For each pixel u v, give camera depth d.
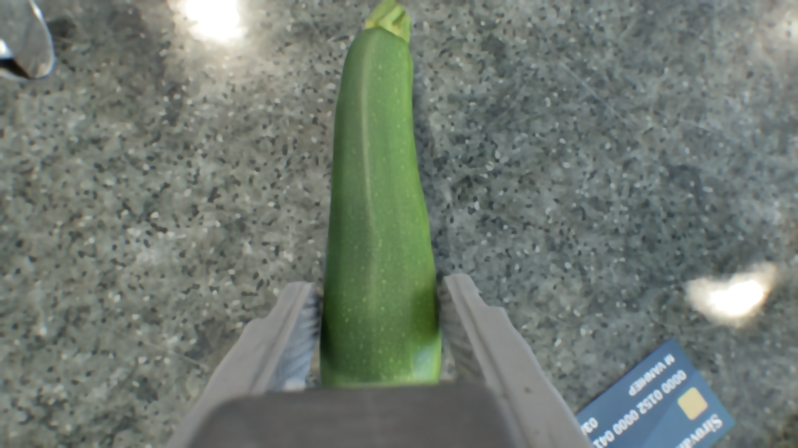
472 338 0.108
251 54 0.200
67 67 0.192
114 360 0.177
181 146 0.191
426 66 0.206
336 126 0.170
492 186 0.201
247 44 0.201
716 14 0.223
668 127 0.212
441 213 0.197
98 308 0.179
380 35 0.169
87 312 0.179
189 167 0.191
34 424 0.171
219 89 0.196
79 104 0.190
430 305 0.149
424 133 0.202
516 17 0.214
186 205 0.188
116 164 0.188
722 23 0.223
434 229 0.196
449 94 0.205
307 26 0.204
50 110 0.189
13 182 0.184
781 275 0.206
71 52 0.193
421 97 0.204
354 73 0.167
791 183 0.213
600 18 0.218
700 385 0.194
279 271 0.187
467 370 0.112
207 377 0.179
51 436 0.171
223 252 0.187
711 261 0.204
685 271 0.203
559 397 0.083
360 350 0.135
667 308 0.199
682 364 0.195
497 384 0.088
